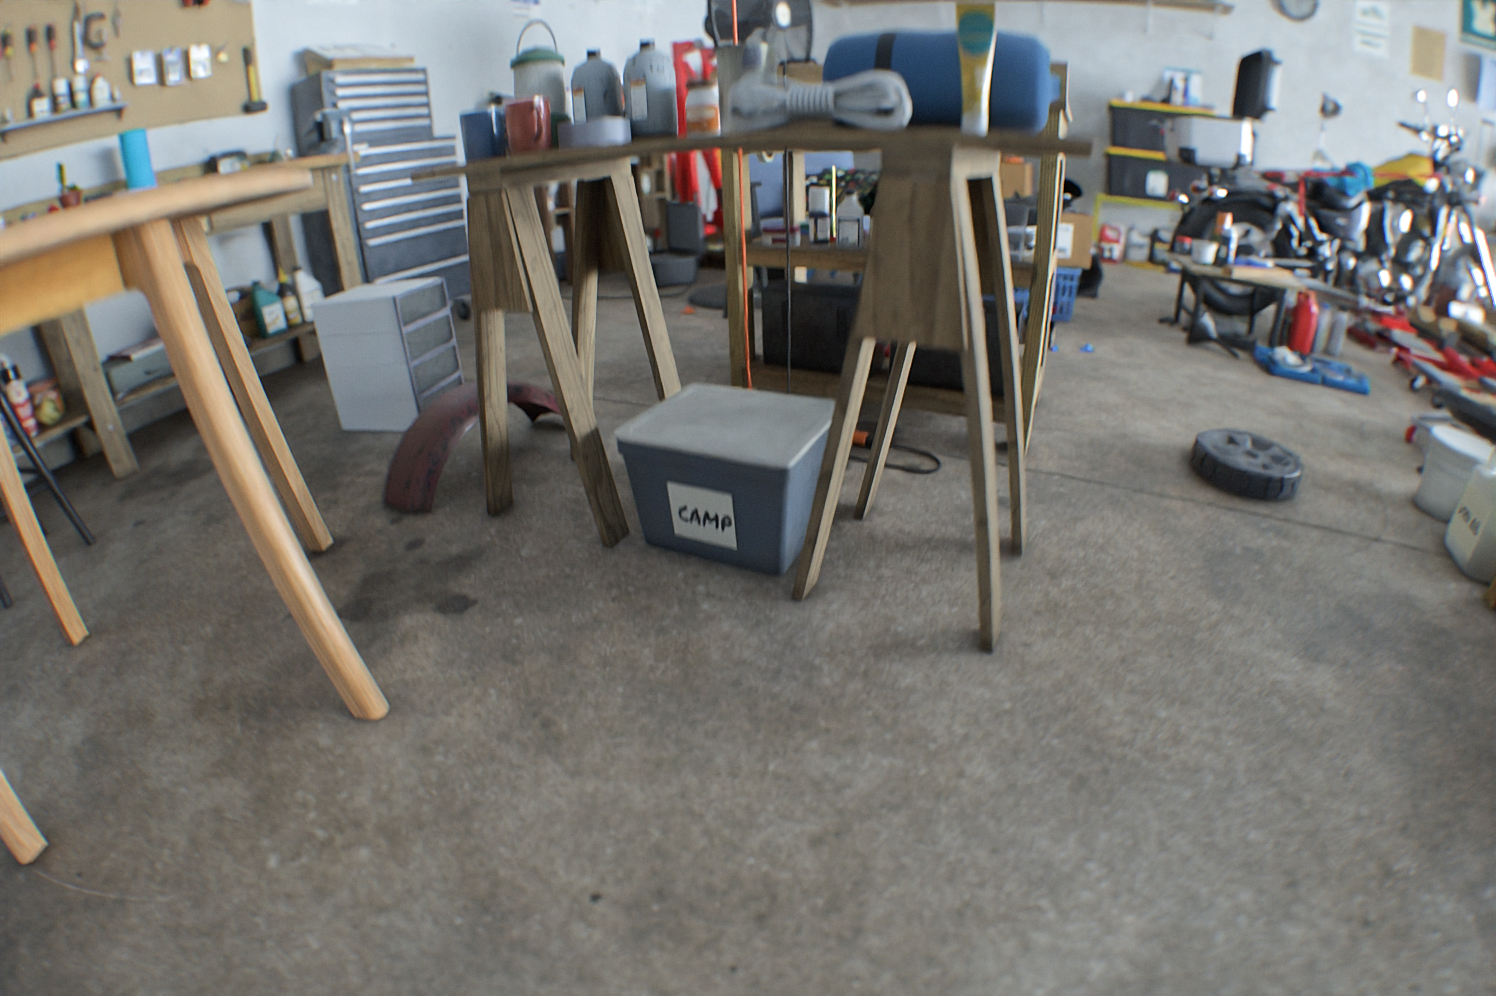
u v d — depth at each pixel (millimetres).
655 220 5043
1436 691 772
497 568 1258
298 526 1289
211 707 899
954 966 575
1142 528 1285
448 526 1408
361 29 2644
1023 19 4314
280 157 2381
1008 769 797
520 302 1114
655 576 1222
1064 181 2738
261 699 925
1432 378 1895
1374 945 476
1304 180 2545
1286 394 2004
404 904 642
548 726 901
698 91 1070
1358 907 522
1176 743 795
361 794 778
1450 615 920
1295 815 655
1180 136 2663
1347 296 2584
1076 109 4467
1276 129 3782
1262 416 1820
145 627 1075
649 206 4956
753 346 1903
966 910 631
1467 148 3016
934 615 1087
